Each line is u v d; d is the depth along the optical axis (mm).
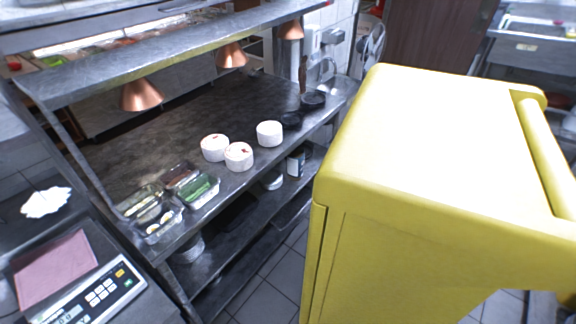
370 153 777
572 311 1492
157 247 968
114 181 1219
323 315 1357
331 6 1973
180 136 1464
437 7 2738
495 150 786
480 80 1118
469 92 1043
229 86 1891
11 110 835
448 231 673
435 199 653
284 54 1843
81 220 1032
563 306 1510
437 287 879
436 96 1020
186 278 1329
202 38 955
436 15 2776
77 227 1025
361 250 895
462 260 735
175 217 1006
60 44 2746
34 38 859
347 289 1094
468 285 786
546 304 1518
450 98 1009
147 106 876
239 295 1775
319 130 2672
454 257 741
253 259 1777
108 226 1253
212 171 1255
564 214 676
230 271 1719
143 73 793
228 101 1735
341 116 2025
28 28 842
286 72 1917
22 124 717
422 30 2927
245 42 5432
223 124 1541
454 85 1086
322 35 2013
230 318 1673
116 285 901
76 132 2915
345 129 878
